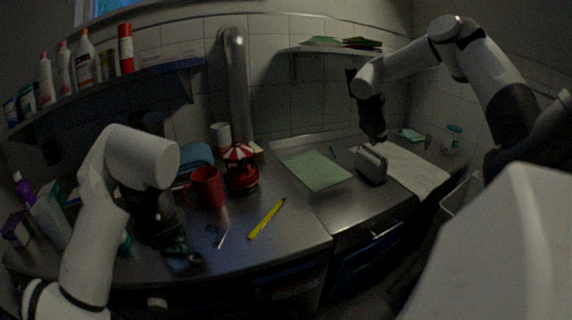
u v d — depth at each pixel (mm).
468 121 872
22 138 300
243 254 375
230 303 403
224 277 336
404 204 663
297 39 860
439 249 73
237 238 415
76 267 87
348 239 605
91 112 595
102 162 178
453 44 223
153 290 284
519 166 57
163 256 343
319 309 984
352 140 1155
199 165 582
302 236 422
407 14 1008
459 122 938
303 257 401
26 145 376
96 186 161
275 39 824
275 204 525
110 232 141
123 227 164
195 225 443
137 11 522
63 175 592
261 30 782
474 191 789
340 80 1043
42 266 149
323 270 466
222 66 792
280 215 486
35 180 463
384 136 560
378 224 649
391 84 1197
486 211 61
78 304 67
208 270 331
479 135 810
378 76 459
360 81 443
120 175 195
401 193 683
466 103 859
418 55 320
